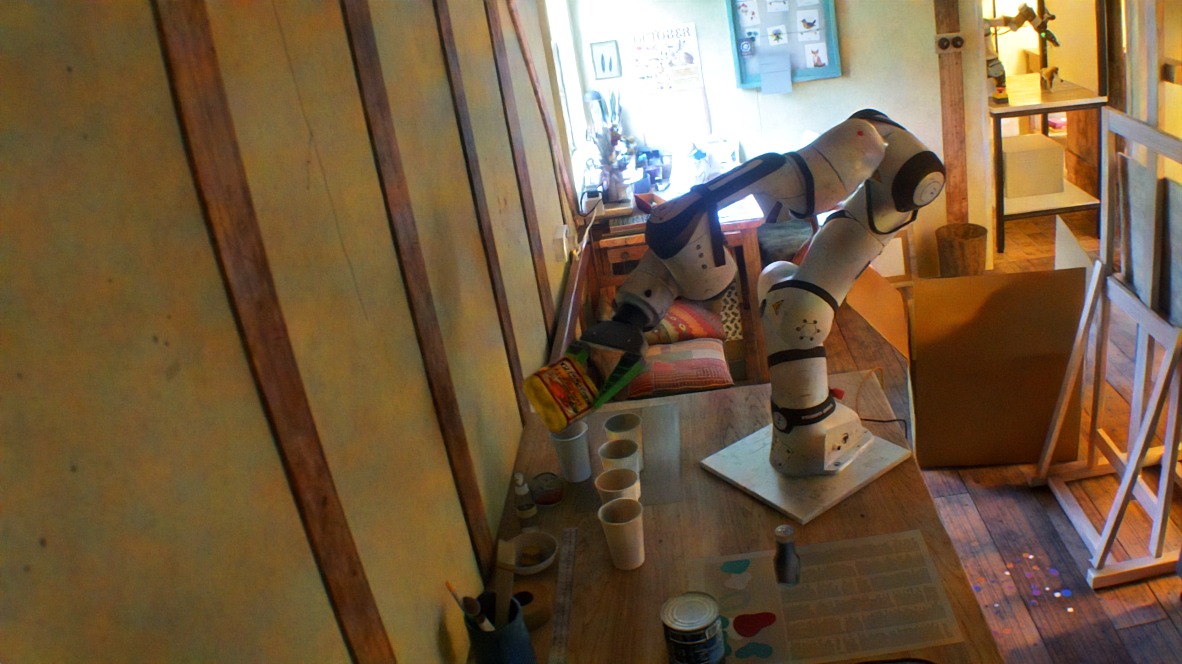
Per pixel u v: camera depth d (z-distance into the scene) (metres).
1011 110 4.647
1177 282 2.296
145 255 0.732
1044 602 2.468
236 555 0.813
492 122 2.307
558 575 1.642
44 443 0.571
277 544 0.899
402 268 1.428
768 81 4.431
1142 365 2.491
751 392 2.166
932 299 2.972
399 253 1.420
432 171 1.689
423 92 1.688
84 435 0.618
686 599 1.363
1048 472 2.949
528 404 2.268
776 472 1.813
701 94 4.506
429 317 1.529
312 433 1.009
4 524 0.517
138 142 0.736
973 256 4.436
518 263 2.422
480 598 1.397
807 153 1.492
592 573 1.635
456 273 1.774
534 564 1.655
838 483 1.739
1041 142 5.068
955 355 3.028
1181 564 2.288
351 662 1.027
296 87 1.096
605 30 4.418
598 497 1.861
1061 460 3.076
